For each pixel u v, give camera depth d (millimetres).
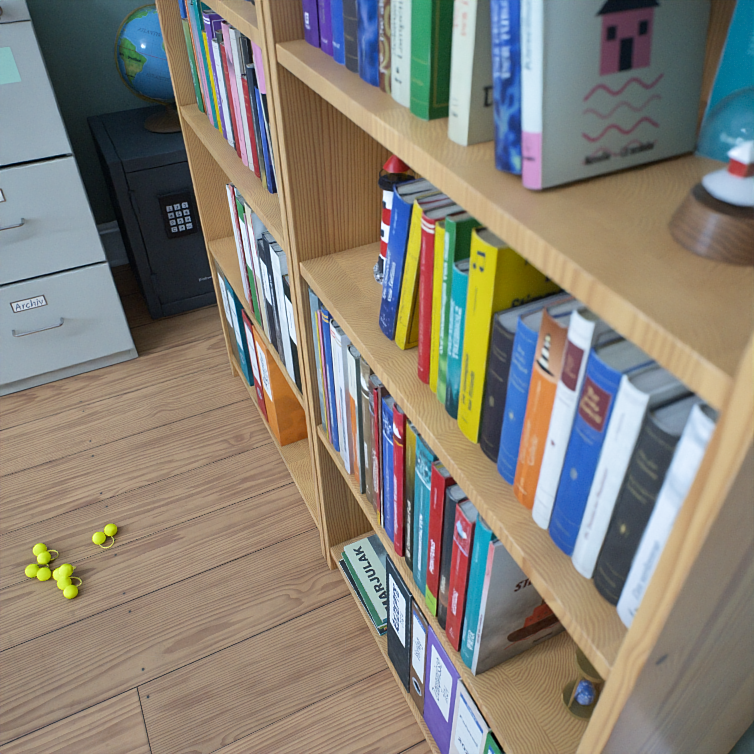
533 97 489
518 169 532
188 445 1894
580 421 552
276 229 1126
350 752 1284
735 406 353
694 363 375
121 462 1850
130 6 2161
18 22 1530
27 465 1847
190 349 2220
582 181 537
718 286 423
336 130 949
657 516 506
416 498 899
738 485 379
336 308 952
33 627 1488
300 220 1007
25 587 1563
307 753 1284
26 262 1844
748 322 394
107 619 1499
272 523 1688
